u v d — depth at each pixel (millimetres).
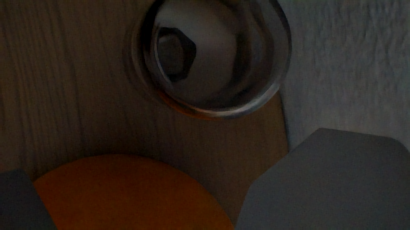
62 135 249
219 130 262
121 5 251
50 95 247
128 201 205
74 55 248
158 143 257
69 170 222
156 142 257
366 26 188
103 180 212
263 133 267
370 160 104
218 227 219
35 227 140
